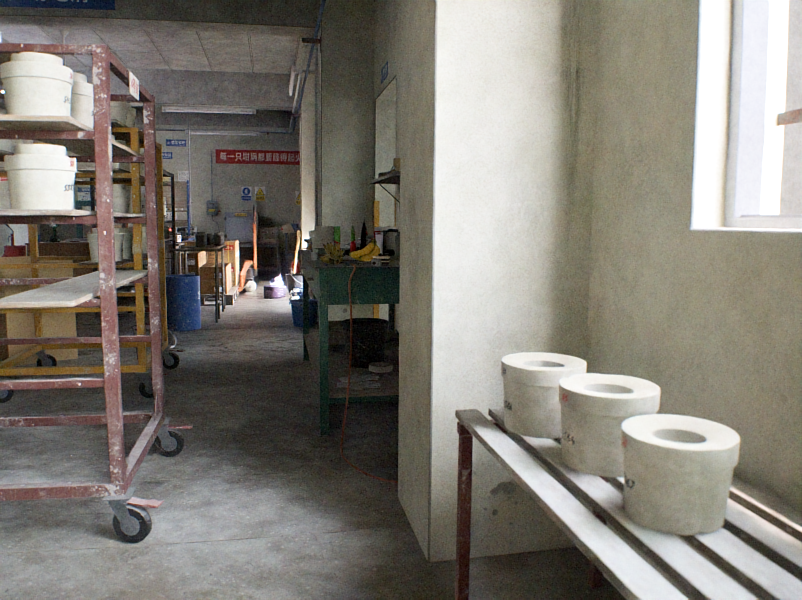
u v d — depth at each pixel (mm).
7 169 1695
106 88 1820
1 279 2518
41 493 1913
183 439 2737
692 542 997
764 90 1384
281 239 12219
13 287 4342
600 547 959
